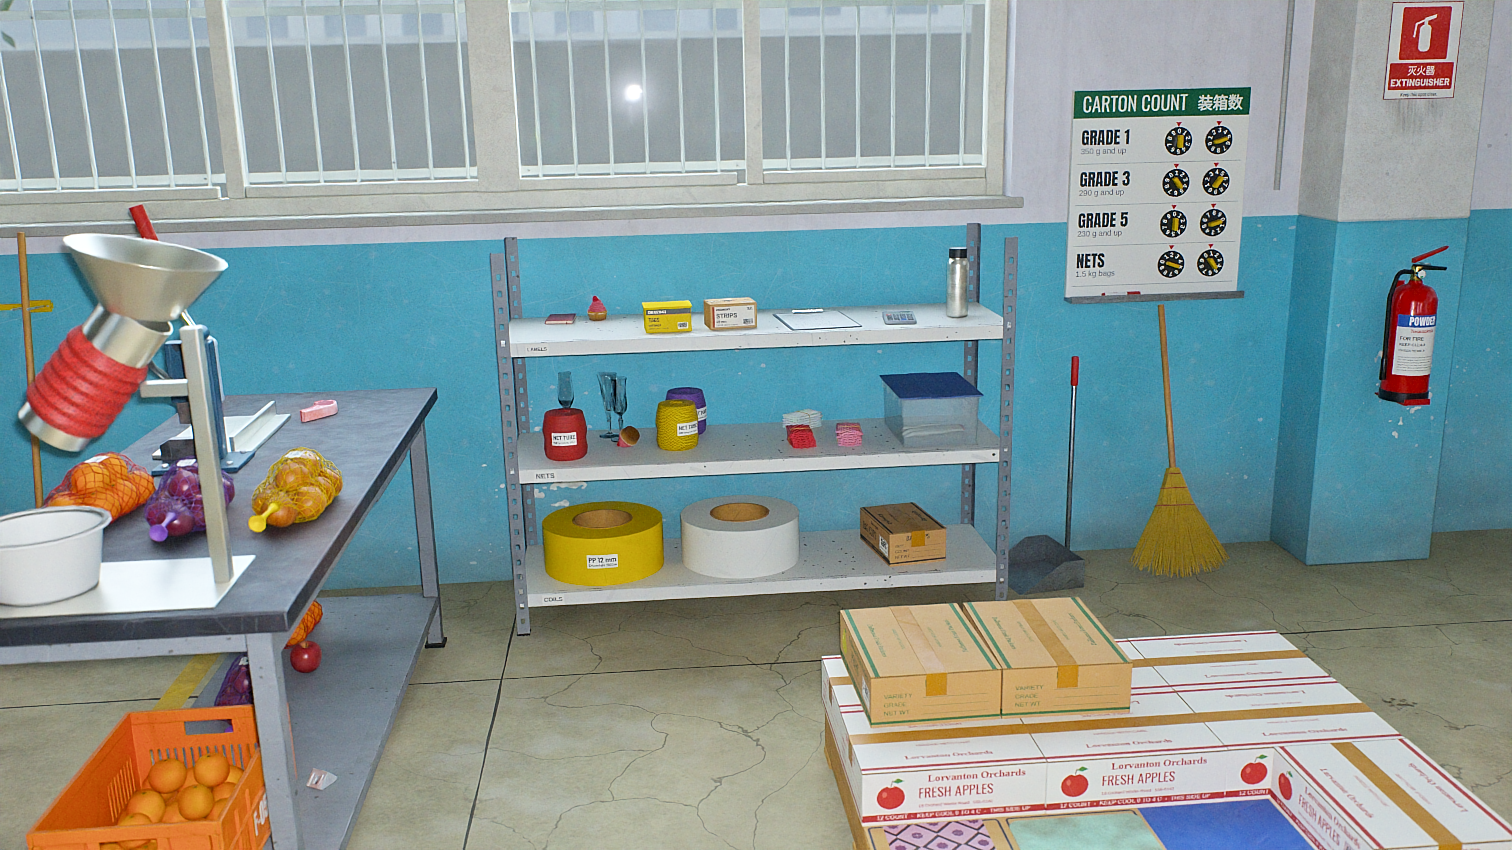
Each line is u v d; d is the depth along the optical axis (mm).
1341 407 4478
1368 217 4315
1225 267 4581
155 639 2257
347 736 3170
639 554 4225
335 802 2872
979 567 4286
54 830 2410
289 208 4362
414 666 3621
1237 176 4502
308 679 3490
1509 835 2472
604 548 4168
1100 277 4549
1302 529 4638
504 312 3908
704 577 4251
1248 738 2861
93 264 2113
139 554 2532
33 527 2405
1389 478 4562
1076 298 4496
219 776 2780
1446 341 4451
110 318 2184
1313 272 4485
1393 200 4308
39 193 4292
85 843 2419
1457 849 2452
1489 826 2503
